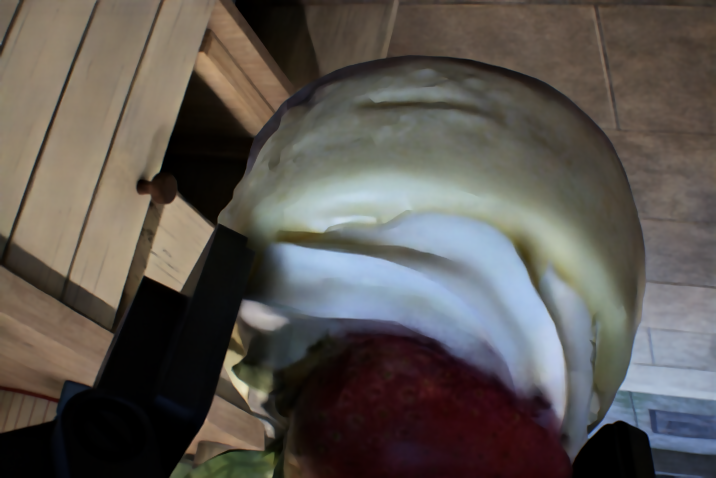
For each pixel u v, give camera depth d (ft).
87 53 2.676
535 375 0.461
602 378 0.504
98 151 2.767
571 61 5.855
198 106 4.438
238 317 0.506
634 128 6.425
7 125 2.399
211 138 4.720
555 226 0.457
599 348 0.490
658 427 14.656
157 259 3.101
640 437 0.524
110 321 2.887
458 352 0.457
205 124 4.608
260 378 0.492
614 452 0.513
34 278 2.546
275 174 0.500
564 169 0.478
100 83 2.746
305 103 0.554
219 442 3.836
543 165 0.473
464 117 0.482
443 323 0.452
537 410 0.467
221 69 3.888
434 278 0.439
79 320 2.652
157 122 3.039
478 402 0.458
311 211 0.472
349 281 0.456
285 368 0.482
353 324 0.467
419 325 0.452
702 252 8.084
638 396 13.127
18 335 2.589
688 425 14.126
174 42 3.087
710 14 5.056
